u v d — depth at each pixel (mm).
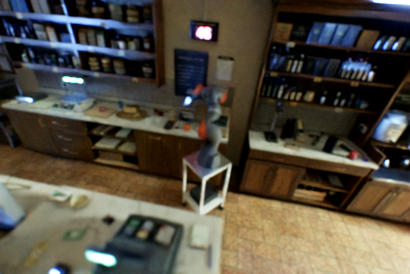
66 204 1263
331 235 2168
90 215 1208
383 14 1571
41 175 2595
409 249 2097
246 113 2583
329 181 2361
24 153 2955
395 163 2316
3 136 3056
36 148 2833
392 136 2056
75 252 1016
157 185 2607
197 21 2071
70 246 1040
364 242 2126
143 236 959
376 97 2105
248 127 2479
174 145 2331
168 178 2739
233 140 2848
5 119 3145
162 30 2186
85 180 2581
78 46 2243
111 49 2193
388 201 2179
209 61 2312
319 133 2504
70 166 2790
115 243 866
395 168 2278
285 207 2459
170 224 1071
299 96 2133
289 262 1878
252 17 2001
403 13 1546
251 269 1796
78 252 1017
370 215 2417
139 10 2143
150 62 2342
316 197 2435
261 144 2150
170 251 894
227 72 2332
